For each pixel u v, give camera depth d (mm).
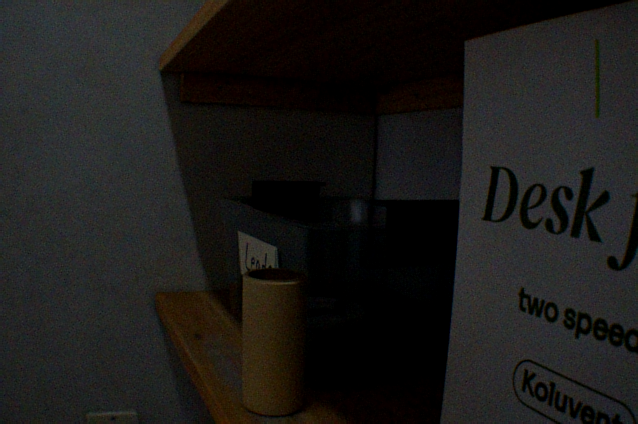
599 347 227
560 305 252
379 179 825
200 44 507
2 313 625
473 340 319
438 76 653
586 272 237
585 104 237
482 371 309
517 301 283
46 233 644
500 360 294
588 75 234
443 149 680
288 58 579
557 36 252
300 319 378
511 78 287
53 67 627
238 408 386
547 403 256
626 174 215
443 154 680
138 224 694
